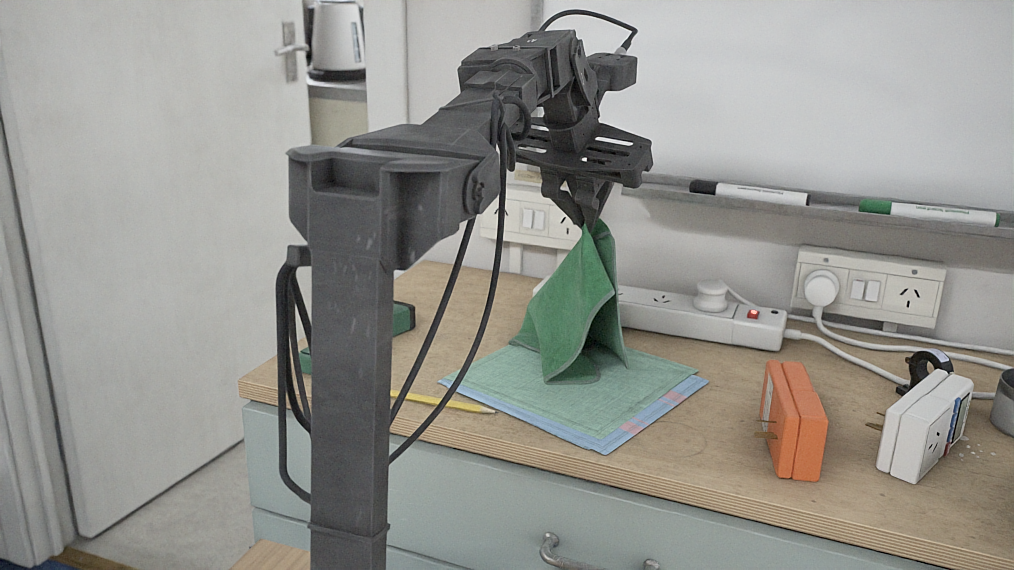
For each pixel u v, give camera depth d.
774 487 0.781
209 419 2.321
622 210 1.190
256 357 2.442
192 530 2.096
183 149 2.079
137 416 2.100
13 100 1.691
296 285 0.542
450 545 0.898
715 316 1.049
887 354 1.041
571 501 0.824
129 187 1.961
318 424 0.513
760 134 1.080
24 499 1.914
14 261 1.797
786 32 1.032
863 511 0.751
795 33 1.029
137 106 1.943
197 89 2.085
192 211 2.138
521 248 1.259
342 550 0.528
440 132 0.568
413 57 1.233
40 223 1.785
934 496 0.774
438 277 1.250
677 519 0.787
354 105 2.504
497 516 0.863
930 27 0.977
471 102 0.617
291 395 0.557
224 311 2.297
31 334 1.861
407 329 1.073
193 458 2.294
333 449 0.513
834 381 0.974
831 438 0.861
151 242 2.043
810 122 1.054
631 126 1.137
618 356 1.012
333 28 2.557
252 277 2.369
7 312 1.795
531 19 1.136
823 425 0.768
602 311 0.983
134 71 1.920
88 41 1.810
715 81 1.080
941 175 1.020
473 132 0.567
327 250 0.485
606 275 0.915
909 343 1.071
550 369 0.944
